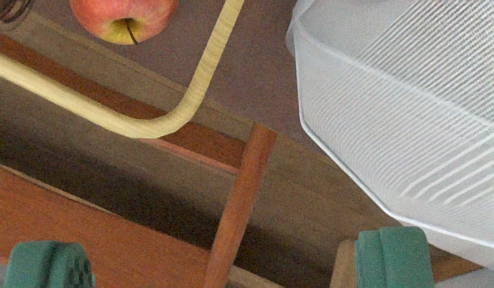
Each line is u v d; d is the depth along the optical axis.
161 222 3.021
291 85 0.672
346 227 2.719
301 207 2.677
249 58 0.655
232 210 1.113
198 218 2.921
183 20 0.635
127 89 2.339
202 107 2.326
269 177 2.564
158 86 2.290
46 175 2.920
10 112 2.606
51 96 0.408
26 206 1.050
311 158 2.415
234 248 1.105
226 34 0.462
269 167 2.514
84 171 2.825
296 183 2.556
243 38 0.636
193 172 2.651
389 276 0.163
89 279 0.185
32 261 0.171
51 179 2.937
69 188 2.964
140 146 2.592
